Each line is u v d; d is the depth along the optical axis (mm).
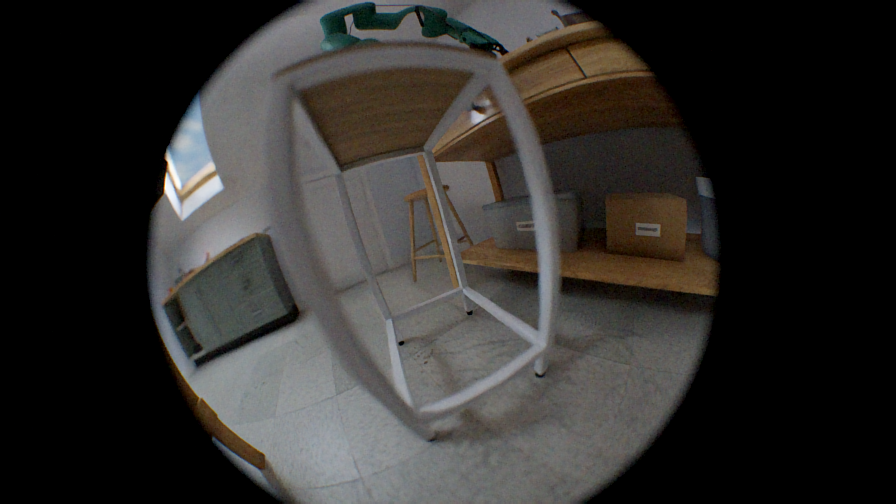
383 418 297
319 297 127
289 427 209
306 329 850
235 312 638
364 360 151
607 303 389
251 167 713
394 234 1704
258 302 780
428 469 155
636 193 272
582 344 320
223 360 436
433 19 161
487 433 216
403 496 87
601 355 251
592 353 275
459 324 626
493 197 1121
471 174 1189
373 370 158
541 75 187
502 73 141
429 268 1400
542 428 177
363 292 1282
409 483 121
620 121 212
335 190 1343
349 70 101
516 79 238
